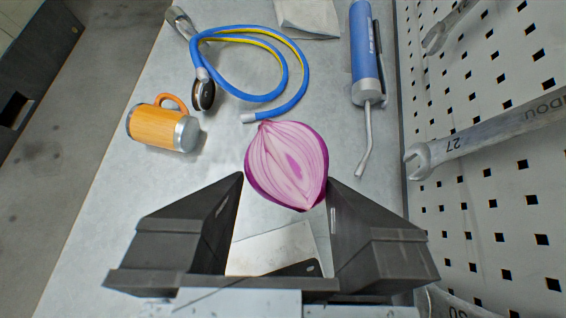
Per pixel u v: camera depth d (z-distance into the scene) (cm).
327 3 52.4
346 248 11.5
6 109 119.6
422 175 29.7
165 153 38.8
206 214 8.9
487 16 28.8
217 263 11.0
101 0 151.8
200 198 10.6
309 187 15.9
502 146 24.2
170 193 36.7
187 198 10.5
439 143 27.8
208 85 39.7
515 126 19.3
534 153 21.1
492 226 24.0
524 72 23.1
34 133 117.3
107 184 35.9
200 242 8.2
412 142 40.9
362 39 46.7
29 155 113.4
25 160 112.4
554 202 19.1
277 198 15.0
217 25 49.8
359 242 9.8
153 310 6.6
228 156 40.1
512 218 22.1
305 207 16.2
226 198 11.8
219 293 6.7
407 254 8.4
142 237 7.9
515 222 21.8
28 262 98.8
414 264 8.2
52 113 122.0
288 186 16.0
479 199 26.0
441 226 31.0
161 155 38.6
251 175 14.6
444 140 27.1
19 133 115.4
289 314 6.5
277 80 46.9
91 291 31.0
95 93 129.1
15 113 116.6
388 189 41.9
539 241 20.9
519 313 20.3
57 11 124.5
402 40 50.8
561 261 18.0
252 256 33.9
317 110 45.7
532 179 20.9
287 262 34.3
